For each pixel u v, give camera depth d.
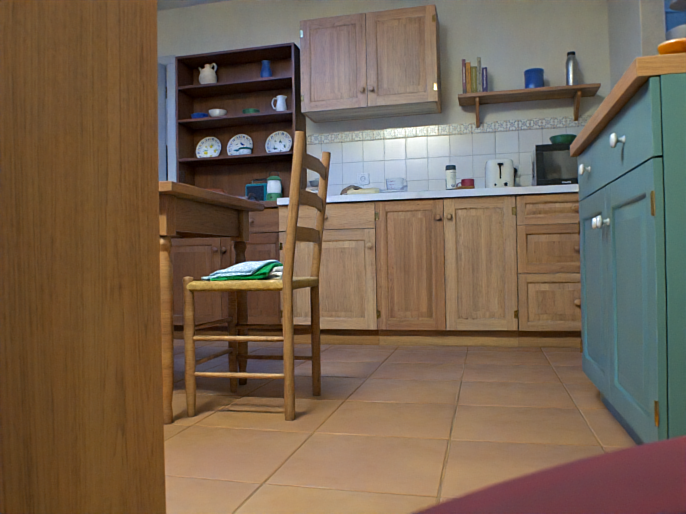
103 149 0.468
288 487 1.274
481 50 3.804
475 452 1.480
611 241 1.497
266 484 1.299
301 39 3.775
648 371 1.190
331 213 3.420
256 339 1.839
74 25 0.435
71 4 0.432
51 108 0.411
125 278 0.494
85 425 0.439
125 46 0.499
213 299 3.732
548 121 3.695
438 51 3.740
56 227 0.414
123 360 0.489
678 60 1.097
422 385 2.295
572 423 1.715
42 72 0.402
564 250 3.111
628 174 1.303
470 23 3.820
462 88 3.647
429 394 2.138
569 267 3.104
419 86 3.594
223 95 4.222
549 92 3.541
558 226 3.118
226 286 1.850
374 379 2.433
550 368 2.584
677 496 0.141
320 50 3.745
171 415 1.803
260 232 3.654
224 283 1.854
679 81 1.097
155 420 0.534
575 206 3.066
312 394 2.159
